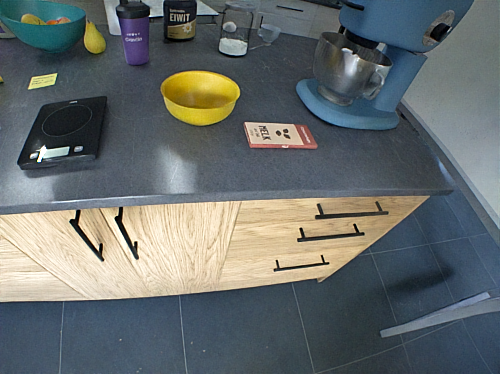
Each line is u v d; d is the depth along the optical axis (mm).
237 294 1272
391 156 605
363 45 488
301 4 1960
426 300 1411
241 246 753
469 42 663
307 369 1113
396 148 633
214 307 1218
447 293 1463
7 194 371
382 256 1541
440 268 1569
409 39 466
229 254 793
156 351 1059
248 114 589
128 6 511
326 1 2014
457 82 712
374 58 585
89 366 959
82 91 560
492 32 620
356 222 743
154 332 1104
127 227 557
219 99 569
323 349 1177
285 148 540
